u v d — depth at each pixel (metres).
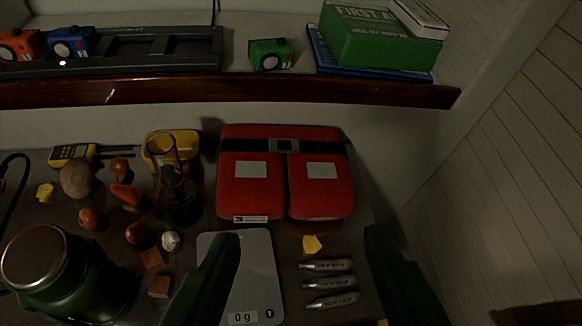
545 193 0.641
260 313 0.536
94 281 0.373
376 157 0.971
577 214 0.557
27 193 0.617
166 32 0.383
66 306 0.342
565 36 0.562
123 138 0.731
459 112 0.827
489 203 0.832
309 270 0.623
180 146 0.764
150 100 0.345
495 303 0.786
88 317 0.411
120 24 0.433
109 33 0.368
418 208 1.231
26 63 0.308
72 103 0.324
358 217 0.722
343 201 0.642
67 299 0.343
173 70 0.345
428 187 1.160
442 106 0.427
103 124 0.677
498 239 0.792
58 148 0.673
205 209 0.676
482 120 0.853
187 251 0.608
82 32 0.323
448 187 1.033
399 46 0.376
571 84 0.561
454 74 0.419
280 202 0.623
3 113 0.585
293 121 0.777
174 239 0.585
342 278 0.596
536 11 0.551
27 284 0.290
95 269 0.380
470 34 0.376
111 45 0.356
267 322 0.527
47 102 0.315
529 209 0.688
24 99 0.304
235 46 0.423
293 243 0.657
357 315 0.573
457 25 0.400
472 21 0.369
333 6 0.401
